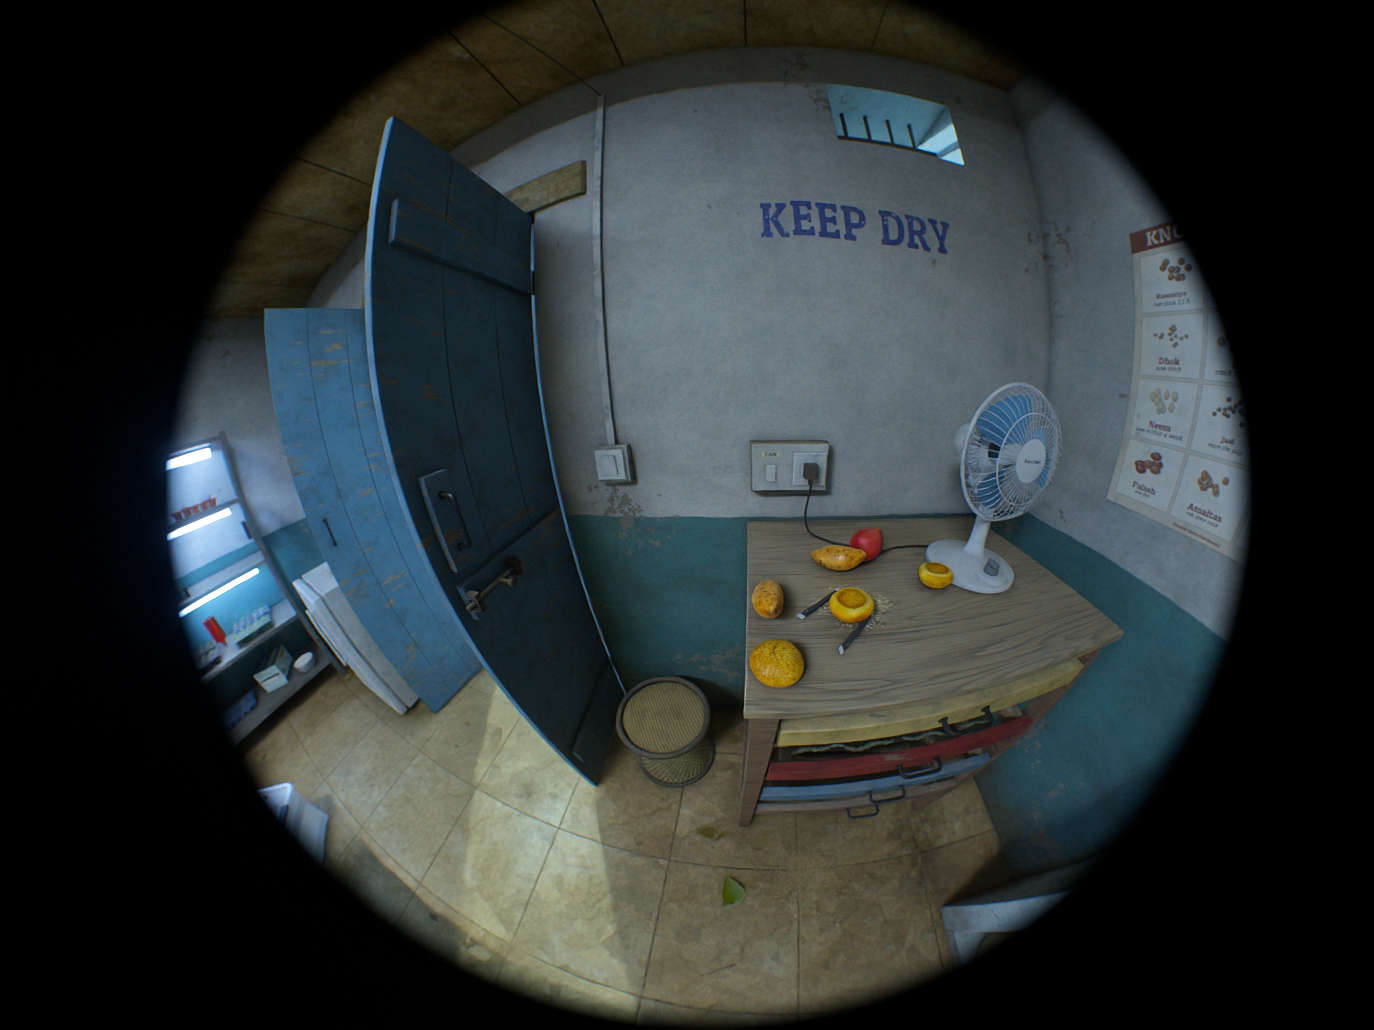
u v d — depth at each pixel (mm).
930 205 424
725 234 545
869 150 390
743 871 488
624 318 649
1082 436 428
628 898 390
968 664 278
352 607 652
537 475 749
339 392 592
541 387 773
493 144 426
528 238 562
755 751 356
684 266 587
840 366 632
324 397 536
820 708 277
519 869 404
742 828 638
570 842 547
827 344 617
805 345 626
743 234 541
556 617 787
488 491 554
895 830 518
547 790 726
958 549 494
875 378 628
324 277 597
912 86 250
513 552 607
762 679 314
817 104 347
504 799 642
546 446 794
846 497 747
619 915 332
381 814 360
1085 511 428
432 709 904
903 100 293
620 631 1044
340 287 625
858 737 314
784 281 575
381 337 260
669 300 623
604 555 915
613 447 744
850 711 270
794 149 425
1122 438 303
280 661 547
